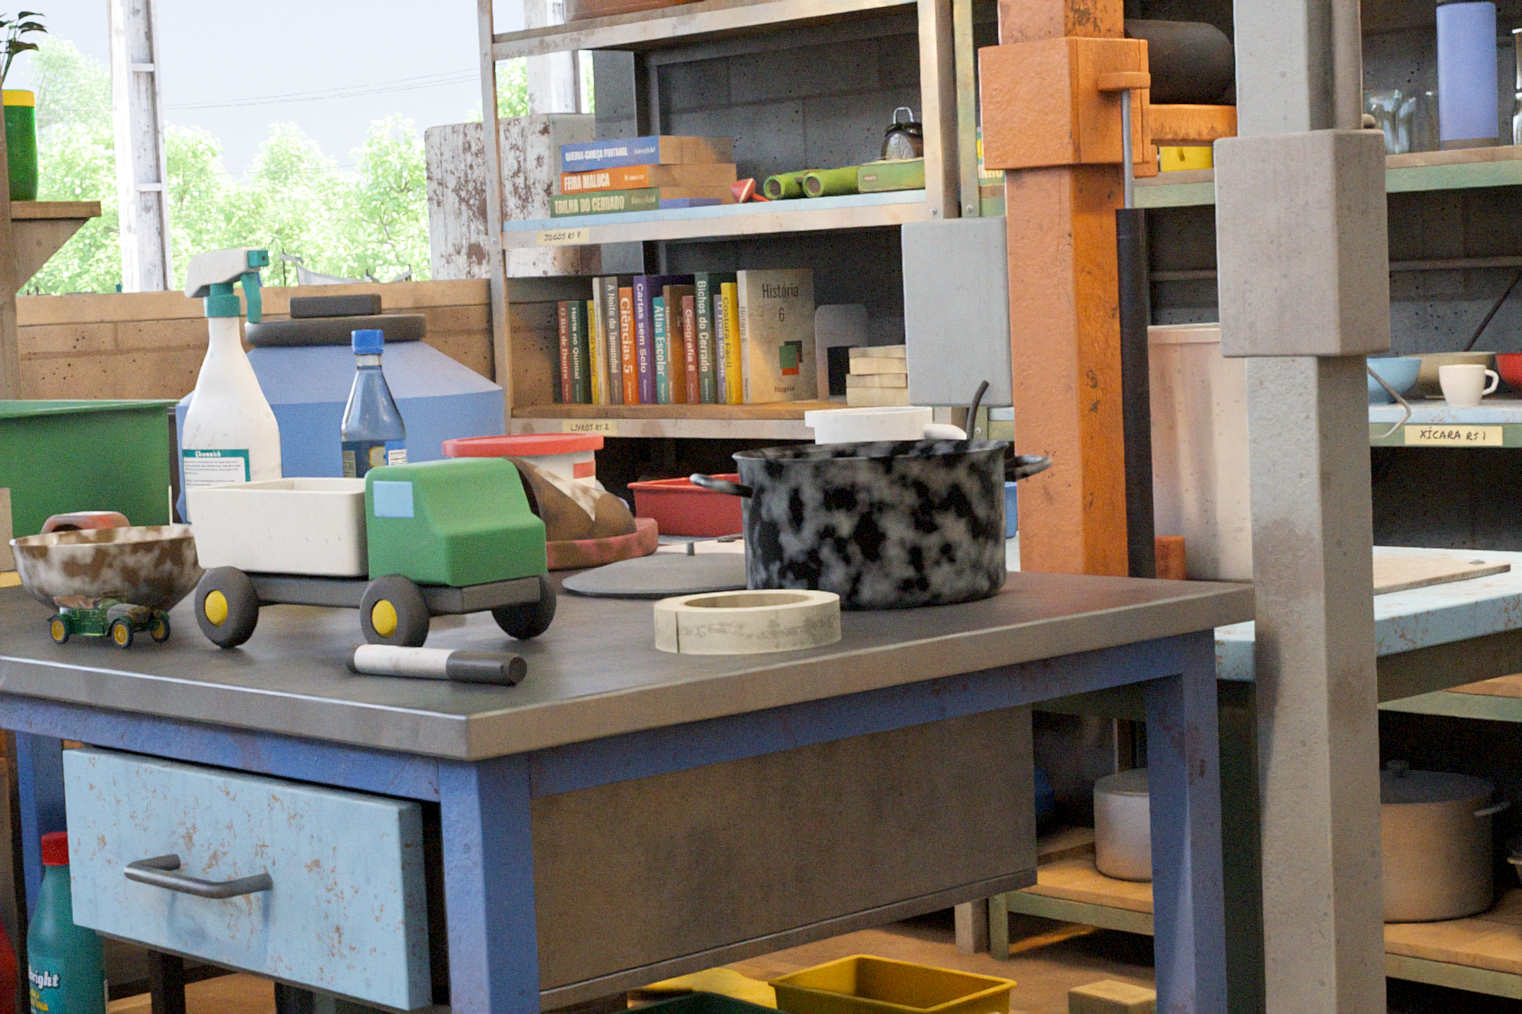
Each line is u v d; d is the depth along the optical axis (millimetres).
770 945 1748
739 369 5026
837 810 1783
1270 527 1975
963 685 1784
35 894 3119
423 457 3169
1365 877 1988
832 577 1888
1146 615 1870
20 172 3465
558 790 1570
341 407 3131
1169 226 4691
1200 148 4213
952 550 1894
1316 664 1956
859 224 4620
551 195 5330
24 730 1891
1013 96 2230
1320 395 1940
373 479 1759
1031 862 1905
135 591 1973
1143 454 2217
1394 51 4348
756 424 4838
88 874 1835
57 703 1856
